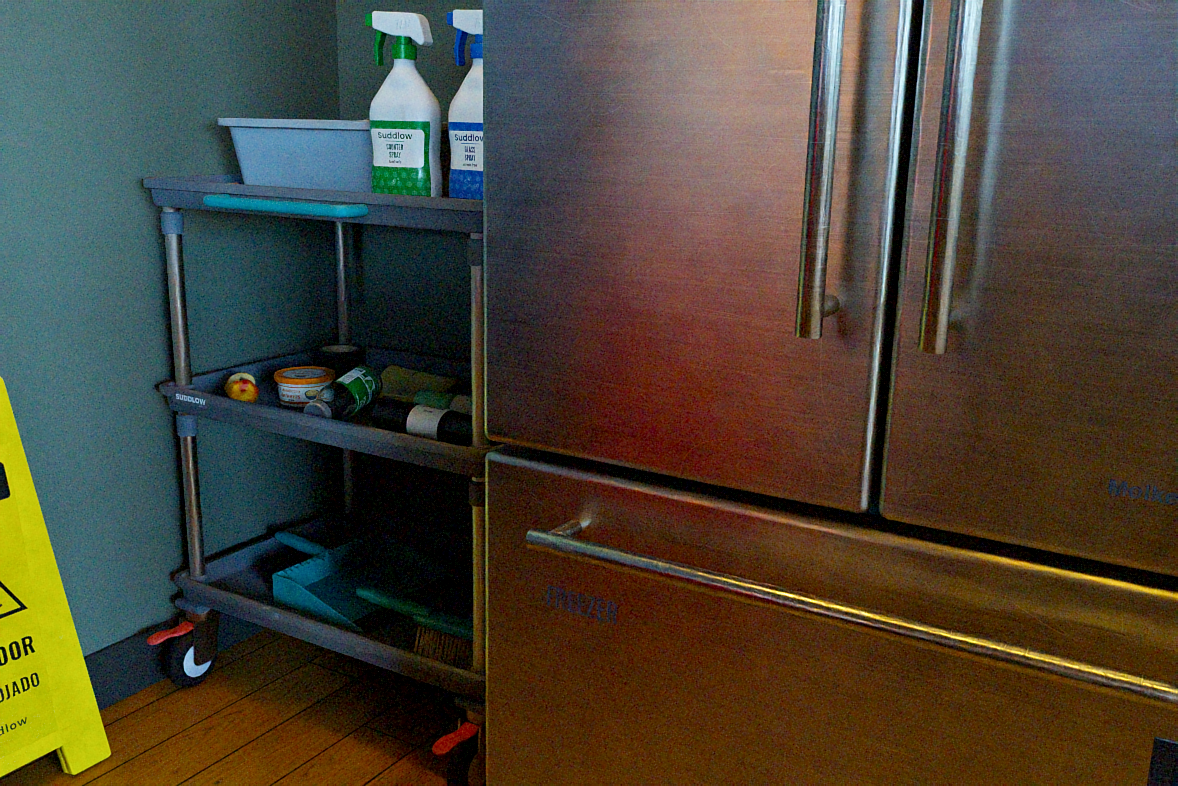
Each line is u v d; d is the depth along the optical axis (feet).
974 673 3.071
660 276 3.326
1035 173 2.728
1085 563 2.940
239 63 6.089
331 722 5.816
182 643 6.020
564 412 3.611
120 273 5.638
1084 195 2.681
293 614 5.619
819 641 3.299
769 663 3.404
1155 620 2.796
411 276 6.767
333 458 7.200
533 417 3.680
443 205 4.555
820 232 2.845
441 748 4.923
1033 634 2.963
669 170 3.239
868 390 3.065
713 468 3.366
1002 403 2.882
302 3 6.413
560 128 3.401
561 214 3.462
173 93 5.753
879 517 3.254
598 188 3.375
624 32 3.224
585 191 3.401
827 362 3.108
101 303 5.569
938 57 2.790
